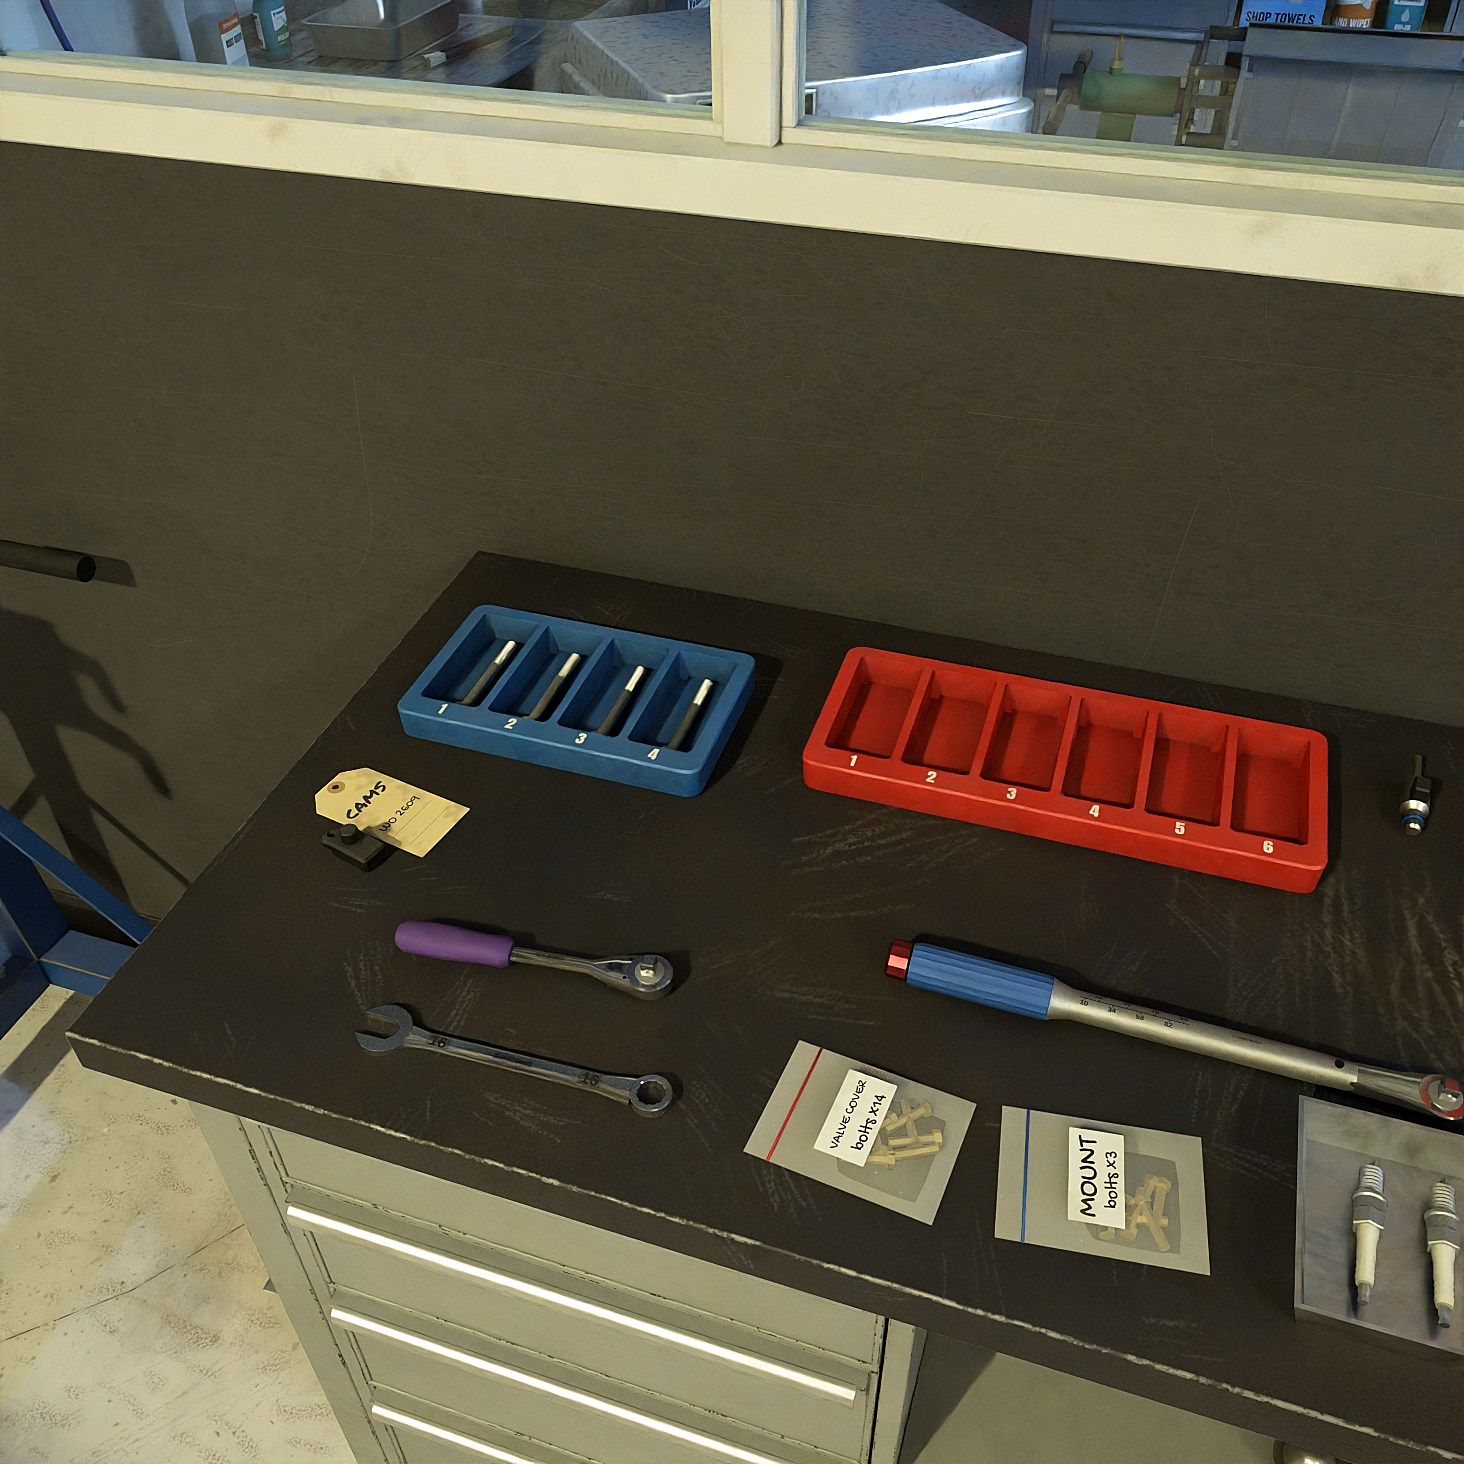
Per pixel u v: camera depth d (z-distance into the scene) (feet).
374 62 8.968
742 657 3.835
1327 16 13.873
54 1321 5.547
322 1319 3.971
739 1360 3.104
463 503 4.449
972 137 3.436
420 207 3.821
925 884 3.304
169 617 5.291
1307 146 8.874
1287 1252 2.574
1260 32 9.098
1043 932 3.183
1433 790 3.527
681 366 3.871
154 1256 5.755
